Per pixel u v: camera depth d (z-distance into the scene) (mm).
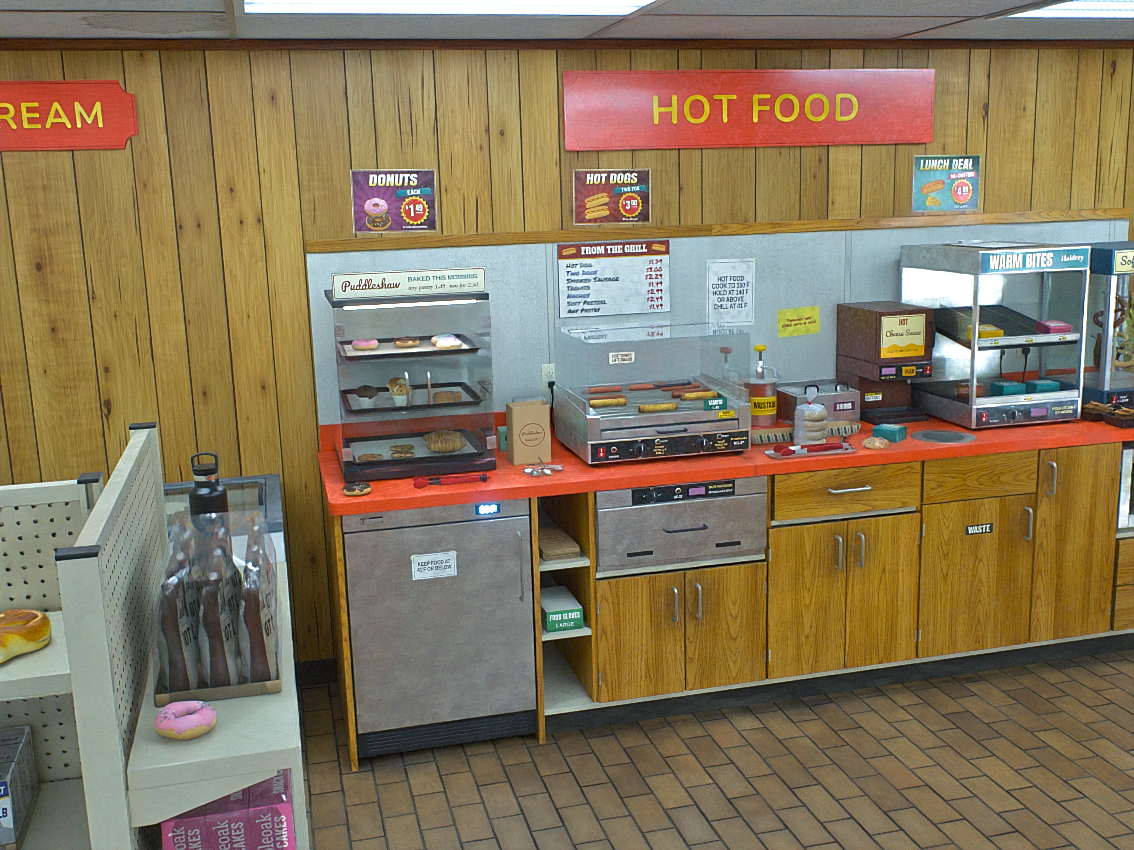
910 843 3247
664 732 3949
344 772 3742
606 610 3840
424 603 3703
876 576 4072
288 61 3980
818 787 3561
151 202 3956
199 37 3867
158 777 1600
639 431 3880
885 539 4053
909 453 4001
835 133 4501
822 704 4123
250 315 4106
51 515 1907
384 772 3734
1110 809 3389
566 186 4300
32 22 3442
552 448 4194
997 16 3854
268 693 1813
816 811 3426
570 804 3506
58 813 1870
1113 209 4874
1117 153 4850
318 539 4317
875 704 4110
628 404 4059
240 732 1689
